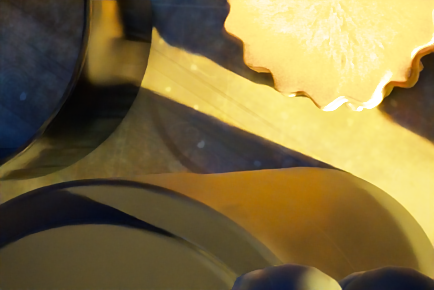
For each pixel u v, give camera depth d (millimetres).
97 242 193
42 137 312
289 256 193
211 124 350
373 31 323
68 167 365
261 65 334
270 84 344
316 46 328
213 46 350
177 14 354
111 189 196
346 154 336
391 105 332
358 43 324
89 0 307
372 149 334
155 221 193
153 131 356
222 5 350
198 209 191
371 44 323
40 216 200
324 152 338
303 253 202
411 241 299
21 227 201
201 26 352
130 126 358
